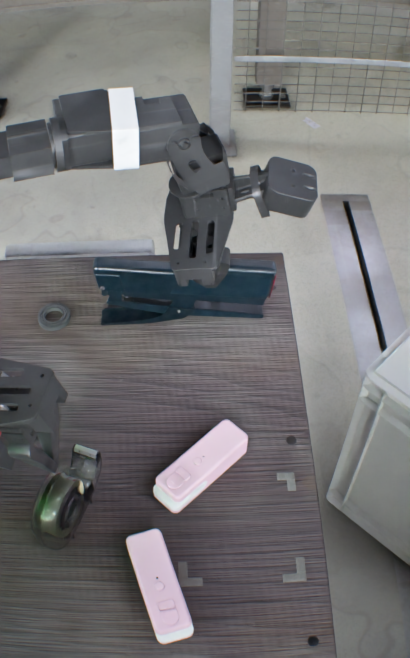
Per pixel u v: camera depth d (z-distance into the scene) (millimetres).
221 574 593
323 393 1501
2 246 1794
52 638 548
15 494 640
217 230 635
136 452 674
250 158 2043
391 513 1199
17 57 2489
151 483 652
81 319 784
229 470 662
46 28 2654
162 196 1924
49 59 2466
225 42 1793
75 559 599
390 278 1728
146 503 638
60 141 529
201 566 598
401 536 1218
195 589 583
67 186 1955
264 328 778
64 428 690
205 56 2464
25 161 527
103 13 2736
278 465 666
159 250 1784
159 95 2277
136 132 537
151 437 686
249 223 1854
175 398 716
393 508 1184
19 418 442
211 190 623
